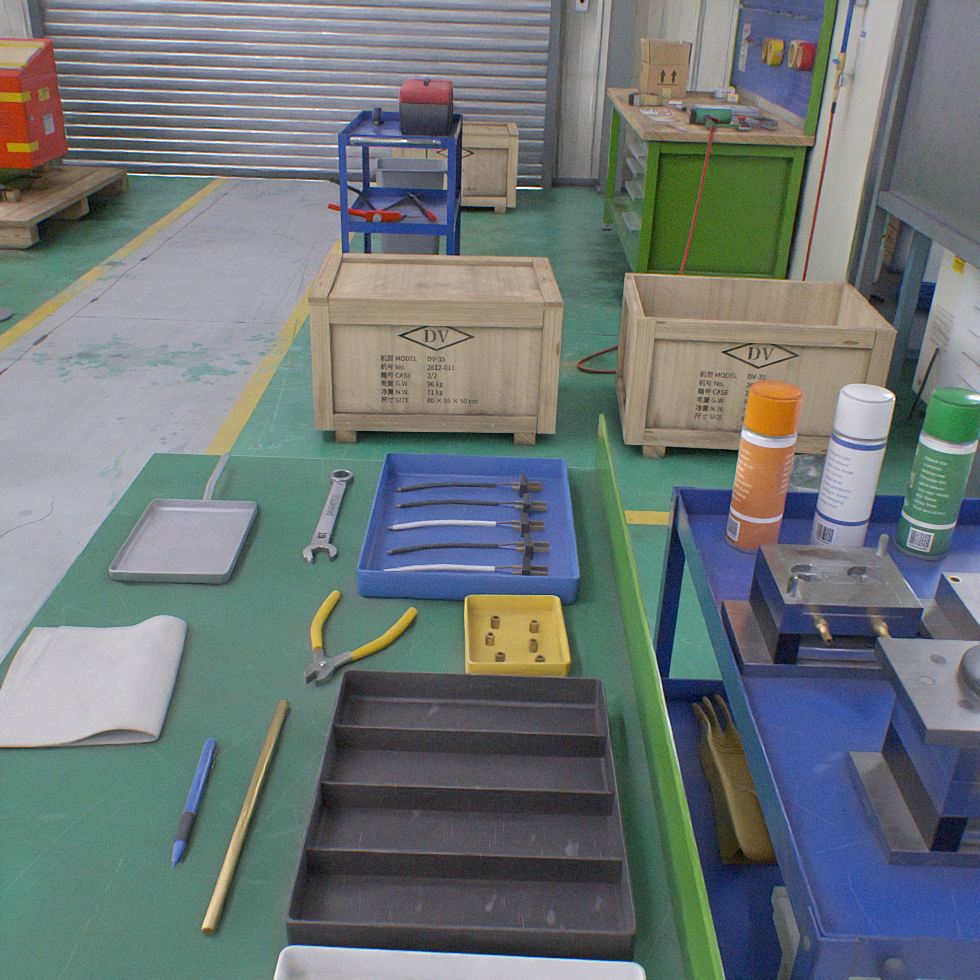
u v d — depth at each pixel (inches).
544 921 28.82
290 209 260.40
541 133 289.65
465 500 50.33
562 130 293.57
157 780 33.50
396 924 27.12
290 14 277.52
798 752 38.03
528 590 43.17
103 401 144.68
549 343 129.36
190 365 158.54
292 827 31.86
